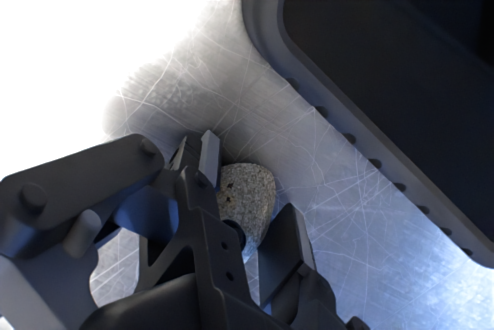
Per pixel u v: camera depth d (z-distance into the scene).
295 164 0.203
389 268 0.225
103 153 0.117
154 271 0.130
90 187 0.105
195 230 0.121
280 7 0.146
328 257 0.218
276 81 0.191
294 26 0.151
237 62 0.187
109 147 0.121
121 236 0.200
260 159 0.200
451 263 0.230
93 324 0.086
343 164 0.206
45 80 0.178
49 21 0.172
